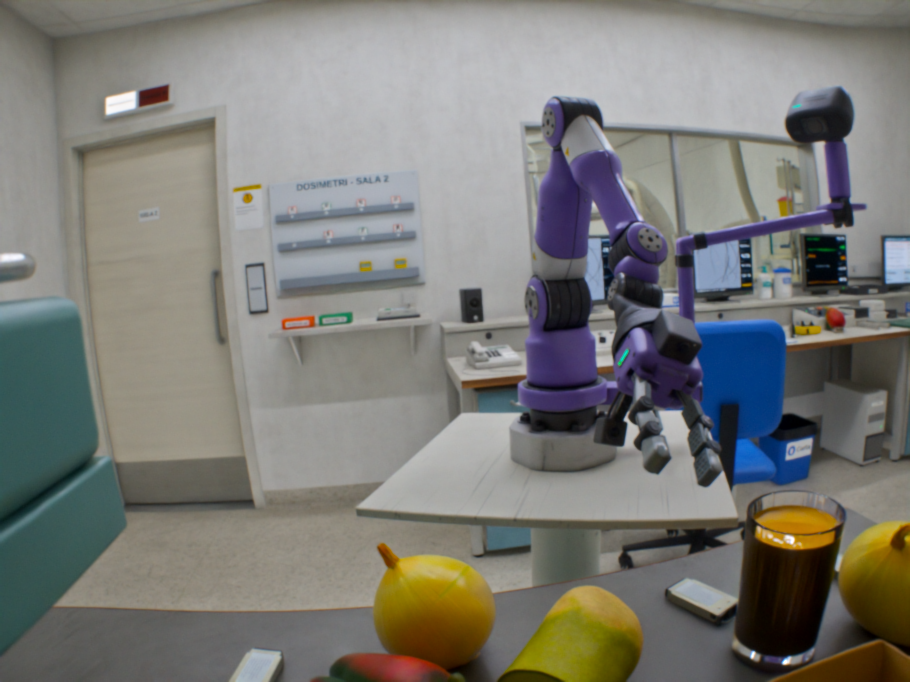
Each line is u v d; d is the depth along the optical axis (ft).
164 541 8.276
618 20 9.195
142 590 6.692
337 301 9.378
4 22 7.020
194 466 9.828
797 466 8.495
